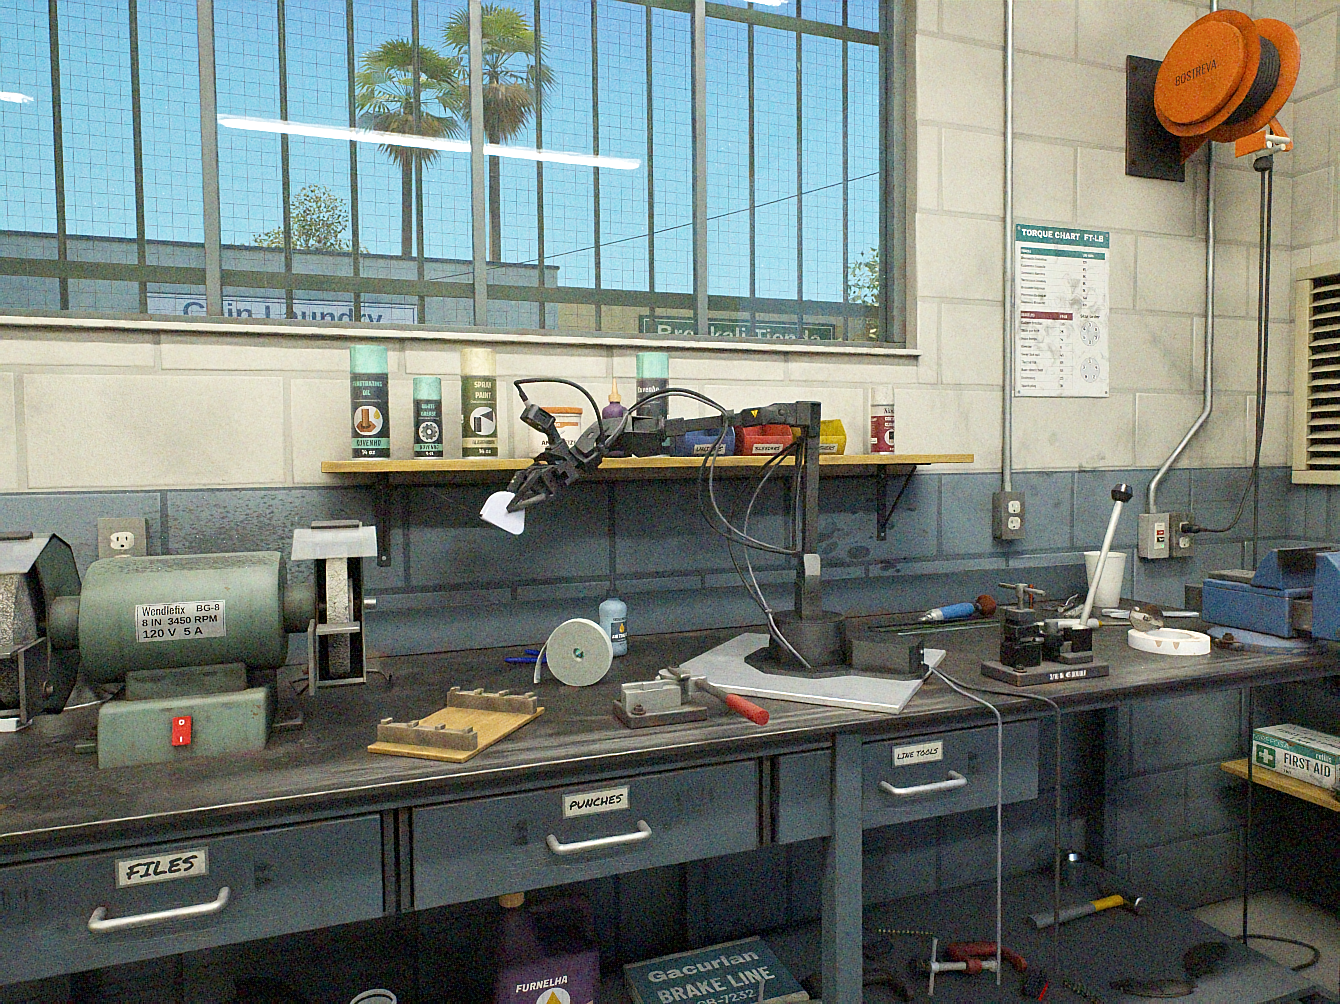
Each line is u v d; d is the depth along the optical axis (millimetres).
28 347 1448
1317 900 2433
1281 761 2286
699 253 1913
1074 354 2197
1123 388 2264
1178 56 2094
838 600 1965
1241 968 1770
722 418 1468
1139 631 1675
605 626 1611
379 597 1652
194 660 1123
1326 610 1512
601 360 1784
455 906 1721
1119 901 1996
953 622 1914
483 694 1261
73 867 925
